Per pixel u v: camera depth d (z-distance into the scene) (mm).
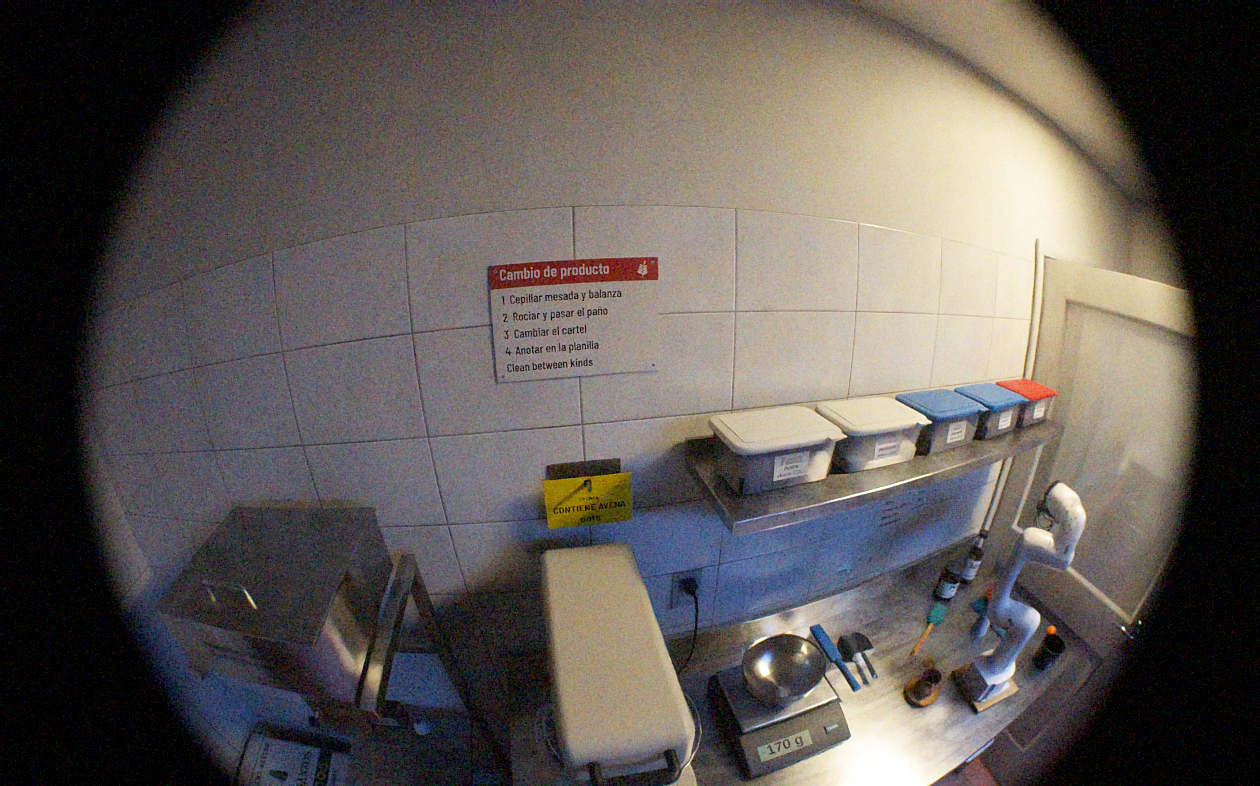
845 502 723
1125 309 700
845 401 896
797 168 793
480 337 770
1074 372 956
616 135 713
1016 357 1103
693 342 855
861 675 952
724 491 768
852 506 731
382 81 578
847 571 1177
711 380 887
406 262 698
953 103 801
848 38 708
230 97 474
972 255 941
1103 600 720
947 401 873
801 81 732
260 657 387
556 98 668
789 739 757
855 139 793
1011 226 957
